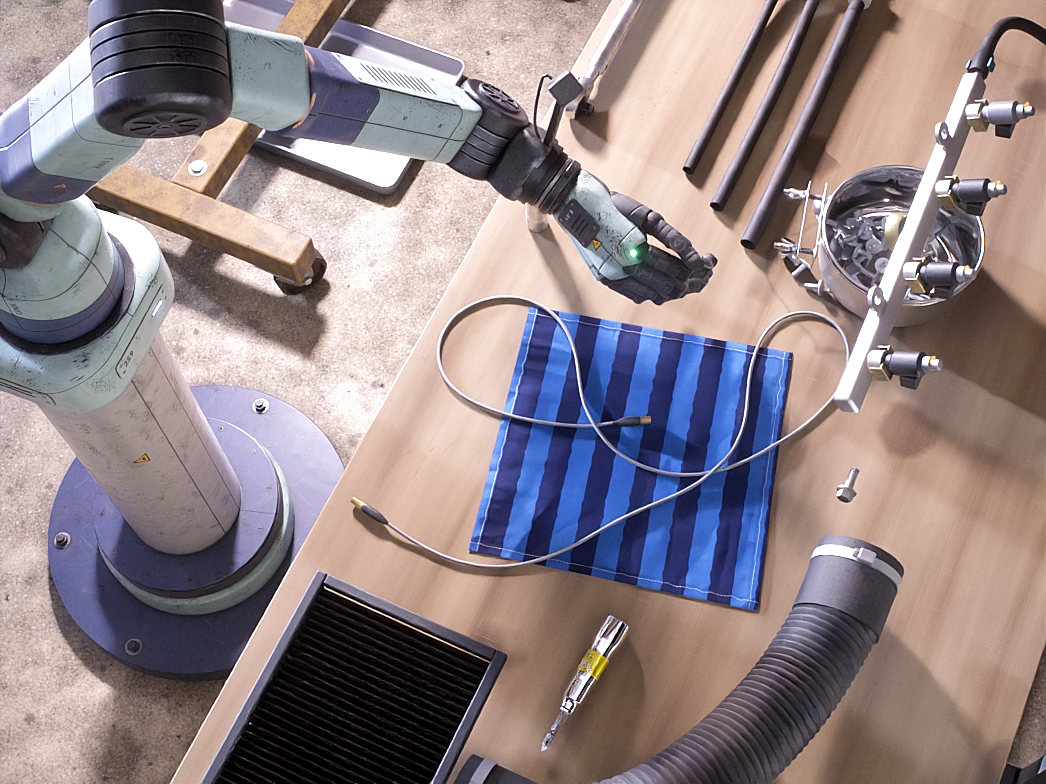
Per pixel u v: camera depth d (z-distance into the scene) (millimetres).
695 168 1470
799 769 1209
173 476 1843
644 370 1377
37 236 1323
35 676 2133
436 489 1328
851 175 1471
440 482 1331
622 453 1336
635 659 1254
